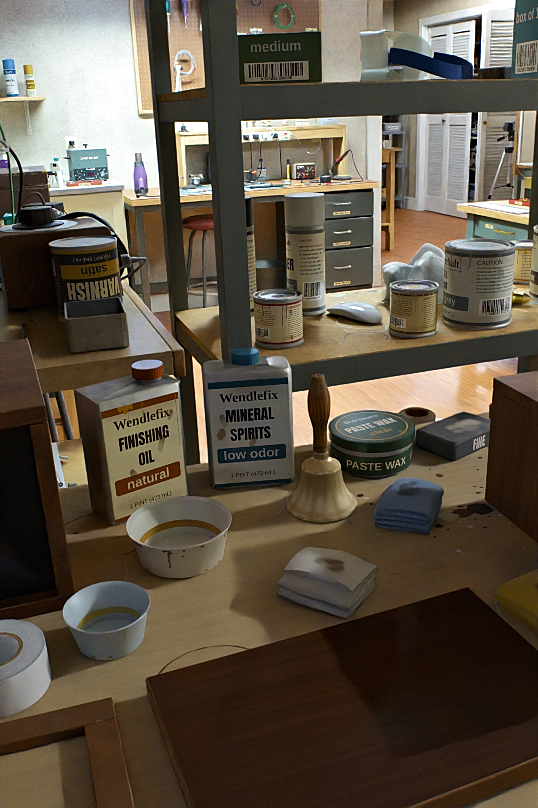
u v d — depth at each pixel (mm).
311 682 590
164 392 850
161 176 1254
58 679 629
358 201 4548
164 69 1221
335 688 583
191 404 1434
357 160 5092
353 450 939
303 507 861
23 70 4260
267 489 932
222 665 612
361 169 5122
